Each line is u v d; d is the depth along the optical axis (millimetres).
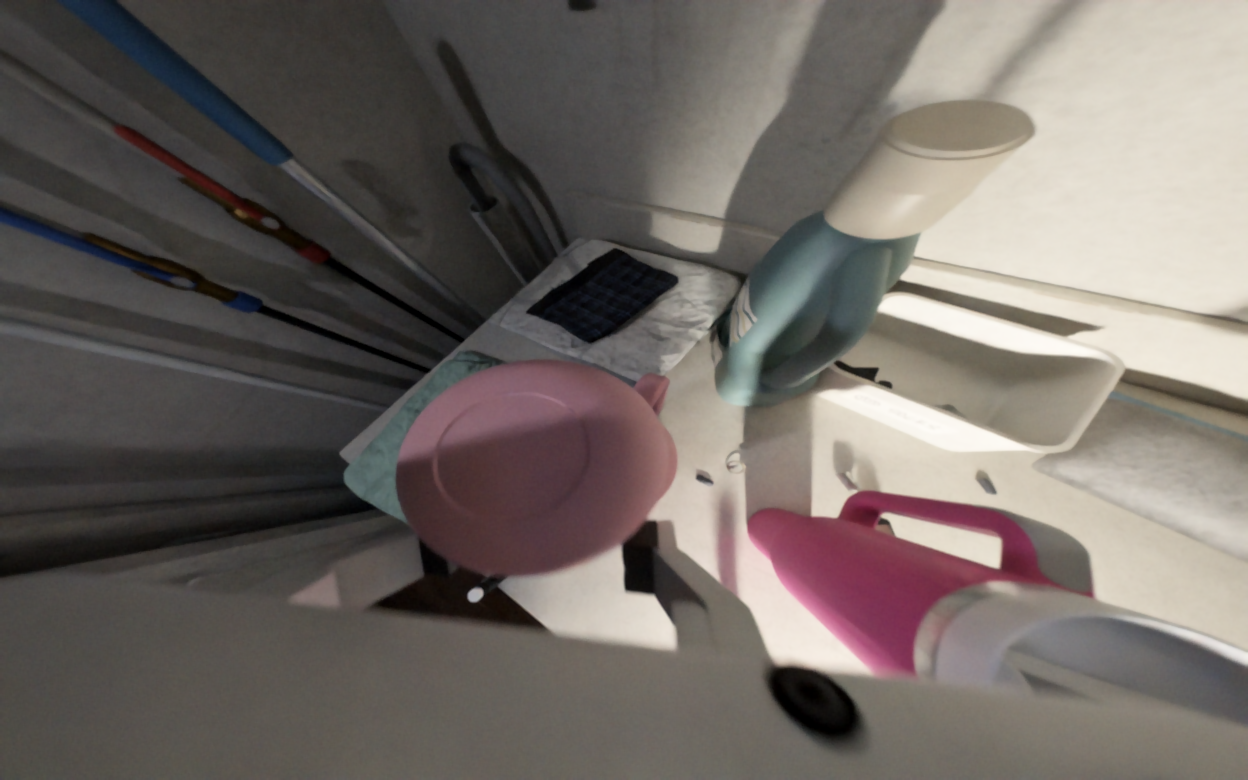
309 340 450
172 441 401
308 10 277
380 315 507
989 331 273
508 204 537
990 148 107
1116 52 151
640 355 339
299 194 346
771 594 268
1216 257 198
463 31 294
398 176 406
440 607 1095
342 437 606
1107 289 241
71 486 327
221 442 446
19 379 284
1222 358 236
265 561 454
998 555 254
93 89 229
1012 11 154
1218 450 224
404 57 341
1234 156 162
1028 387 285
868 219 140
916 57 181
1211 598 224
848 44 189
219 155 289
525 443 62
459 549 56
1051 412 246
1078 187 199
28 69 197
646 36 232
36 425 308
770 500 299
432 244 498
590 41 252
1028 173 203
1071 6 146
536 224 462
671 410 354
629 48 244
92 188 253
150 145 226
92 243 235
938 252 275
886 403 273
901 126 119
